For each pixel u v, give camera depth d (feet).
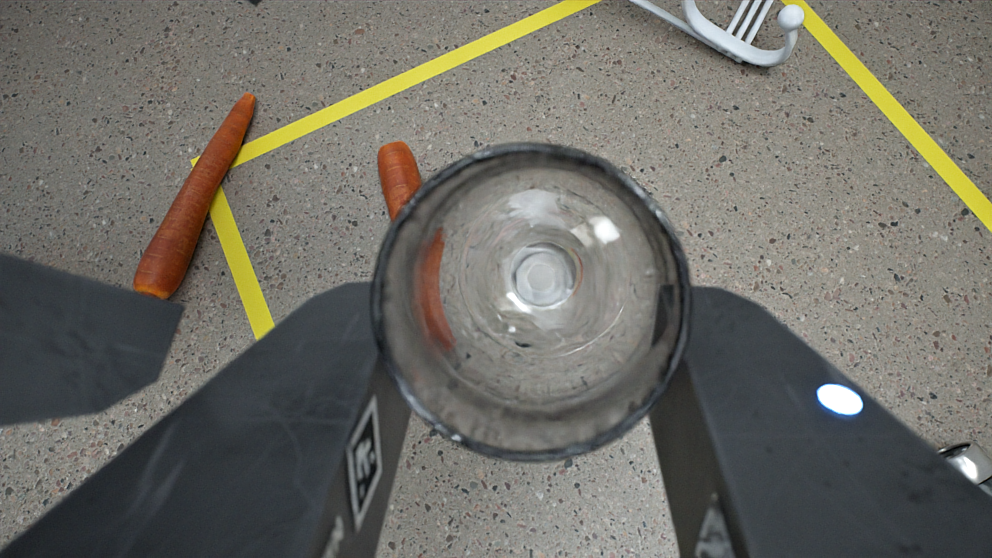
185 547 0.194
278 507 0.206
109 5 1.661
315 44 1.563
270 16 1.606
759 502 0.204
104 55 1.601
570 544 1.121
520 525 1.138
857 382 1.183
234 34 1.594
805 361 0.268
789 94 1.415
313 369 0.270
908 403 1.163
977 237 1.266
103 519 0.204
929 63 1.418
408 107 1.476
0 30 1.659
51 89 1.574
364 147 1.446
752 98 1.418
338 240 1.367
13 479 1.233
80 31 1.636
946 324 1.210
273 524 0.200
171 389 1.275
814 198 1.322
